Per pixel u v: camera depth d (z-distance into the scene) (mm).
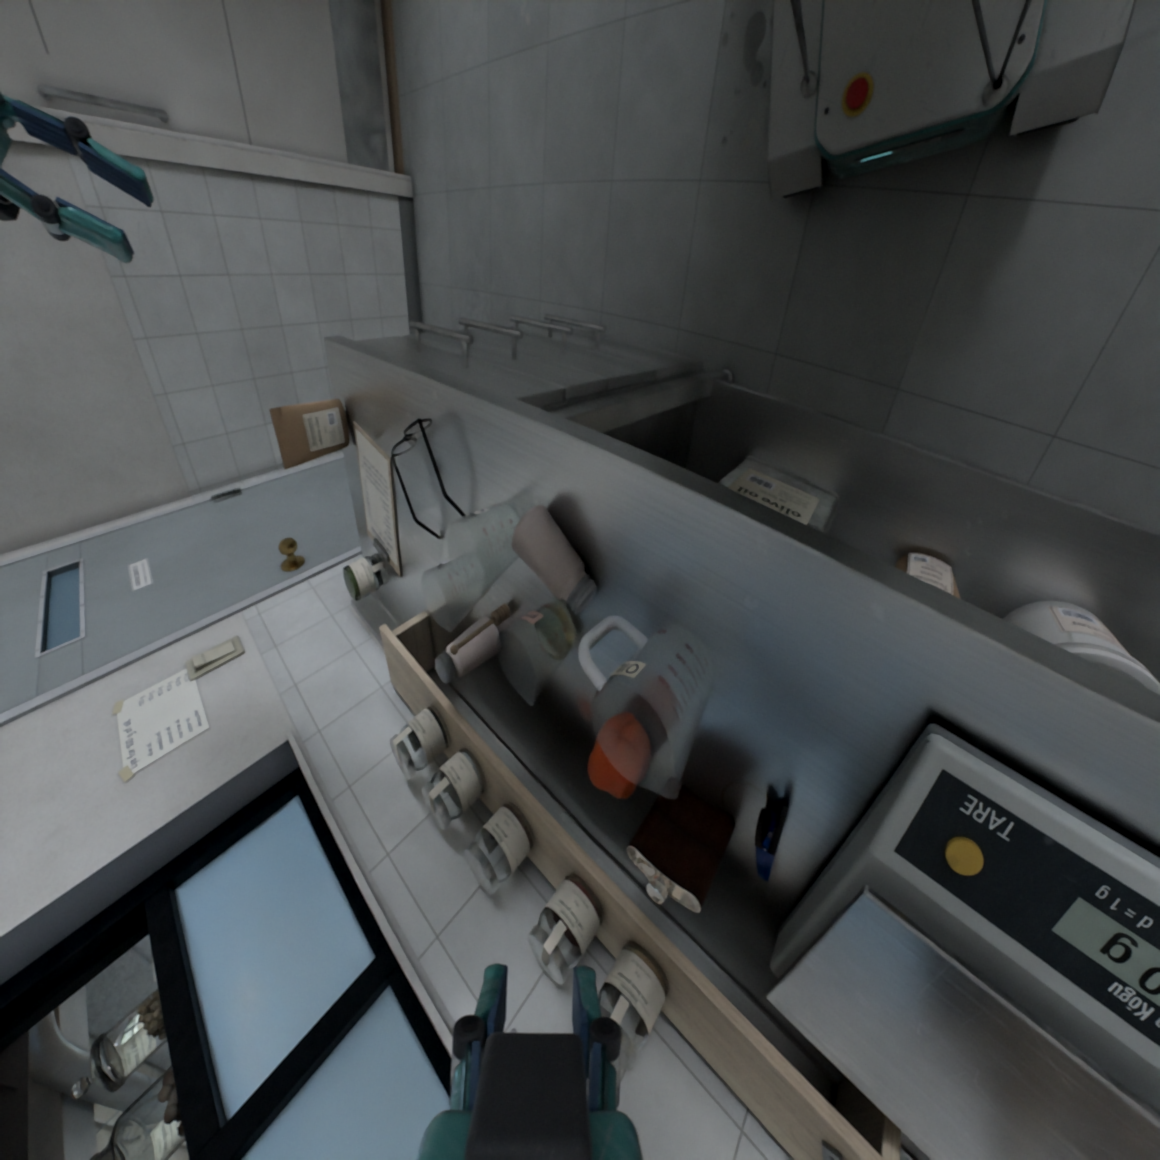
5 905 500
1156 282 551
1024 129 535
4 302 933
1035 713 230
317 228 1462
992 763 244
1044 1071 219
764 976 491
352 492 945
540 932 482
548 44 1085
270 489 1497
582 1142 84
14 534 1076
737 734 402
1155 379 580
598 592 474
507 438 495
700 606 385
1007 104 503
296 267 1453
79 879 538
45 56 911
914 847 266
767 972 484
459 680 842
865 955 286
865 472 803
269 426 1566
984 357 720
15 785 617
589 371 715
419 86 1461
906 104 551
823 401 942
